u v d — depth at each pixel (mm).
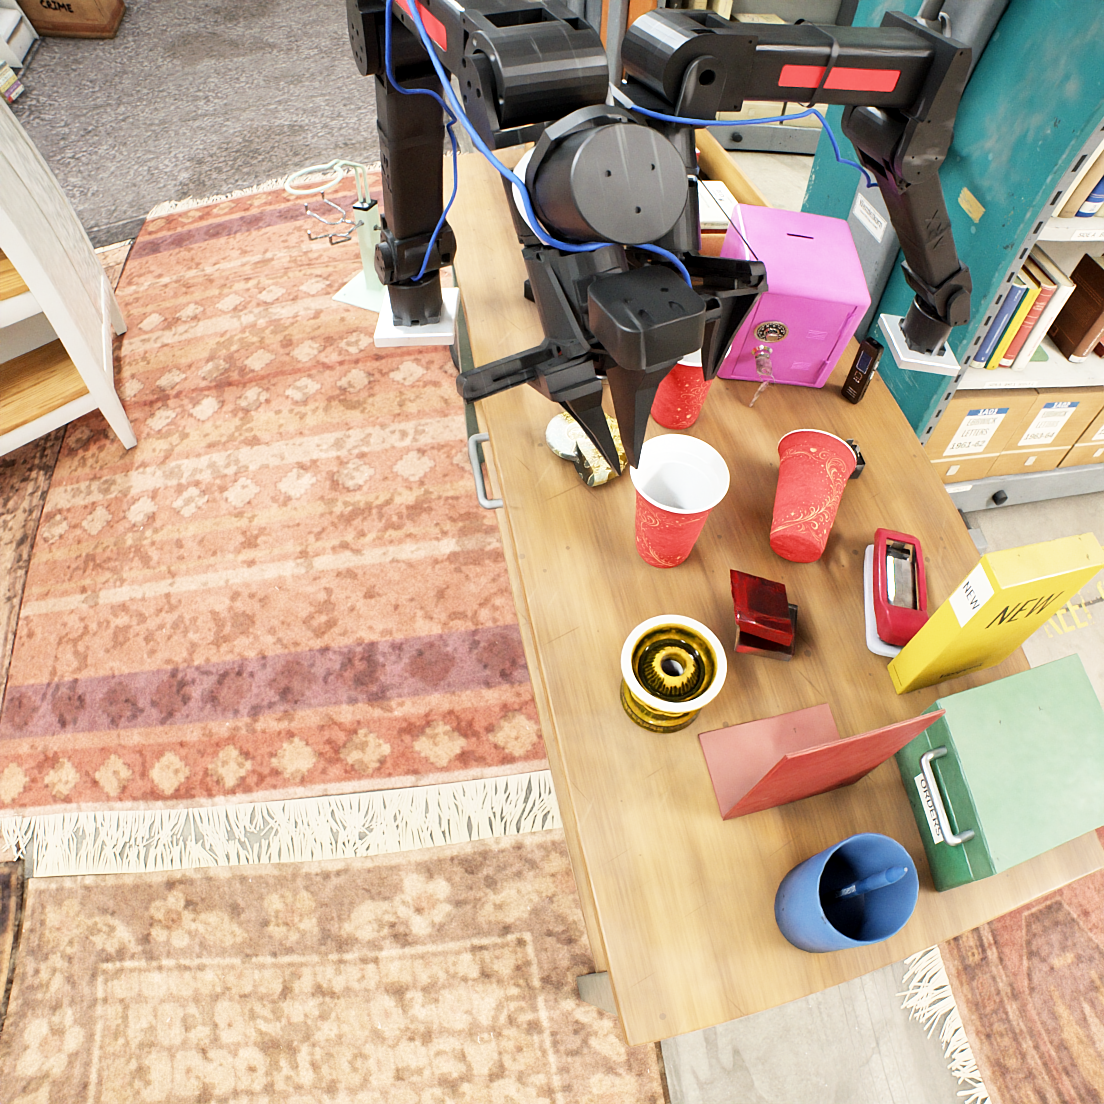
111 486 1647
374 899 1210
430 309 790
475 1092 1041
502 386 416
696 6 2039
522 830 1286
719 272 482
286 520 1601
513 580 1289
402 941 1175
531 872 1248
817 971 496
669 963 503
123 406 1789
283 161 2496
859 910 517
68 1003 1056
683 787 573
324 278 2051
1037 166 826
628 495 712
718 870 539
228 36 3391
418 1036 1089
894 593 625
